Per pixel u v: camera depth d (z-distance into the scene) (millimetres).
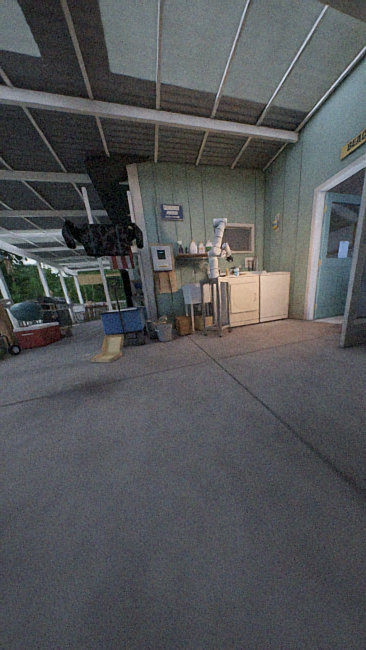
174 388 974
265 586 289
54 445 643
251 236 3156
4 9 1095
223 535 356
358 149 1725
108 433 677
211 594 286
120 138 2040
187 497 430
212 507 405
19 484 507
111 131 1945
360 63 1616
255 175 2926
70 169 2359
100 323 5669
